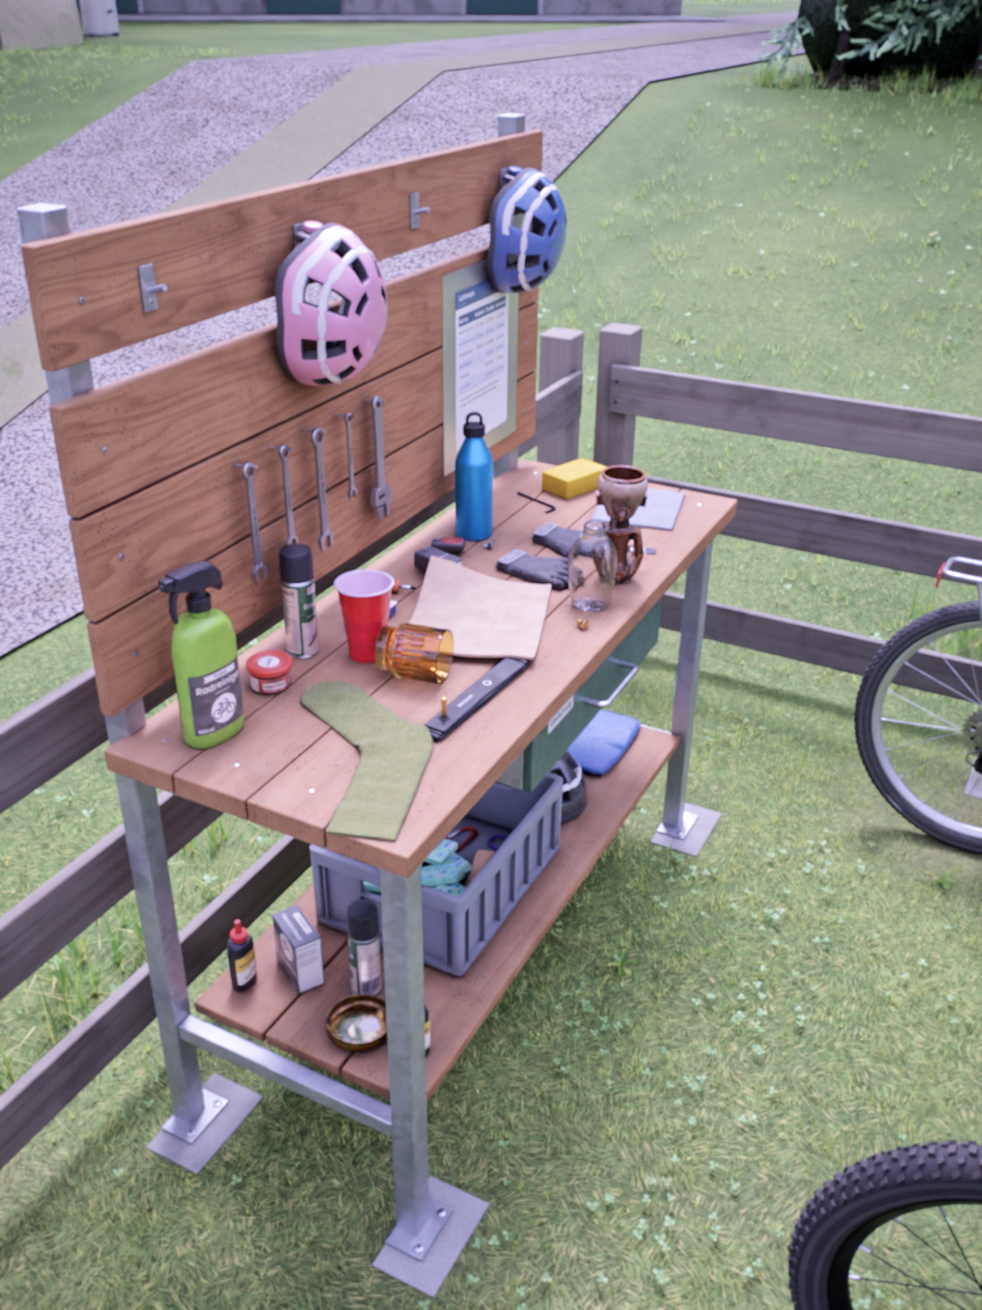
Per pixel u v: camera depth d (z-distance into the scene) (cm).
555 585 209.5
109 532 153.5
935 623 260.2
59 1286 183.0
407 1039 168.7
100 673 159.3
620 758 260.7
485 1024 229.0
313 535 194.9
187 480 164.5
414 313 206.4
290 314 168.8
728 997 235.3
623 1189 198.1
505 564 215.1
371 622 183.4
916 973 241.2
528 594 207.4
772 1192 197.7
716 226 531.5
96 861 191.0
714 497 247.6
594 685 198.4
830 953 246.0
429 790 158.5
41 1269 185.4
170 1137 206.0
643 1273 185.3
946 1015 230.0
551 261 223.4
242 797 157.0
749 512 320.1
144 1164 201.8
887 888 263.5
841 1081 217.6
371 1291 182.6
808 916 255.6
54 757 177.2
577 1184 198.8
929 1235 191.1
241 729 171.1
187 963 220.3
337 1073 187.8
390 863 148.4
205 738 165.6
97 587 153.9
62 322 138.7
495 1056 222.2
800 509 313.1
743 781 298.2
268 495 181.6
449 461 229.9
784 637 331.1
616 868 269.0
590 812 243.9
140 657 164.5
